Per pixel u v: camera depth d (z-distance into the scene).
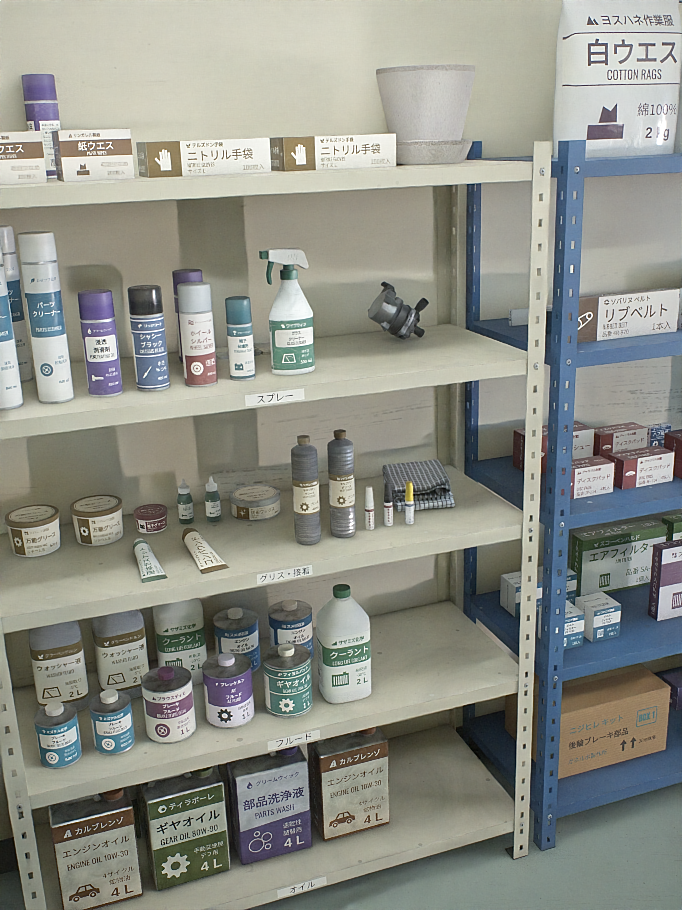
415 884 2.410
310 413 2.425
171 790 2.209
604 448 2.575
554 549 2.242
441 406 2.545
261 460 2.416
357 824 2.406
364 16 2.195
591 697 2.599
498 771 2.824
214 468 2.379
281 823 2.320
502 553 2.748
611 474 2.352
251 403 1.892
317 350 2.226
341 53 2.200
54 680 2.207
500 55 2.330
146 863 2.341
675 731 2.779
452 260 2.427
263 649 2.498
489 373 2.055
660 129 2.190
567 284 2.055
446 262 2.434
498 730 2.812
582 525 2.255
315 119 2.222
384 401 2.486
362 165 1.978
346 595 2.202
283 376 1.996
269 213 2.247
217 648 2.381
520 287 2.527
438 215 2.391
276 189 1.791
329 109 2.227
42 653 2.180
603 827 2.584
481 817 2.458
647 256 2.633
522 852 2.483
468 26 2.283
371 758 2.363
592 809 2.653
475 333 2.352
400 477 2.332
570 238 2.026
